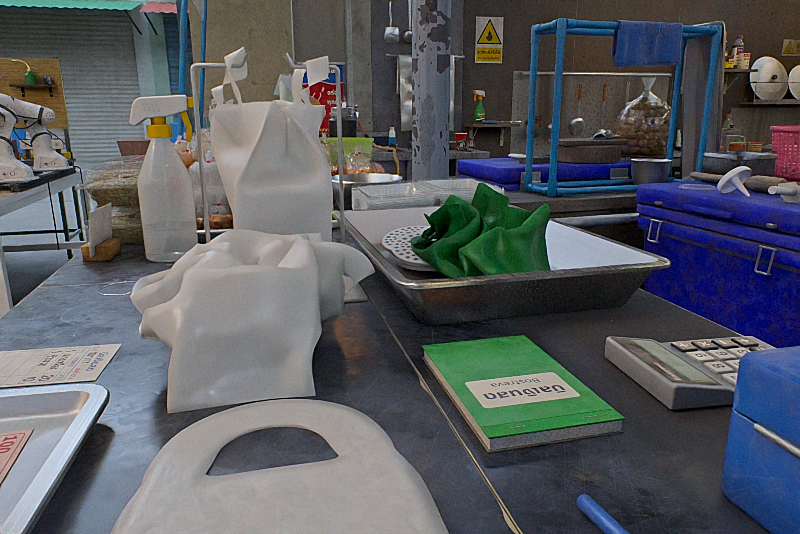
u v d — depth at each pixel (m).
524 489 0.366
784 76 4.674
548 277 0.621
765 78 4.614
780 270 1.604
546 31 2.213
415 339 0.605
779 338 1.639
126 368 0.540
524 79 4.231
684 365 0.494
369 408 0.466
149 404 0.474
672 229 1.950
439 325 0.644
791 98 4.821
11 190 3.071
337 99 0.781
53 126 4.844
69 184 3.904
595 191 2.247
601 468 0.387
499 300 0.641
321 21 3.812
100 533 0.329
